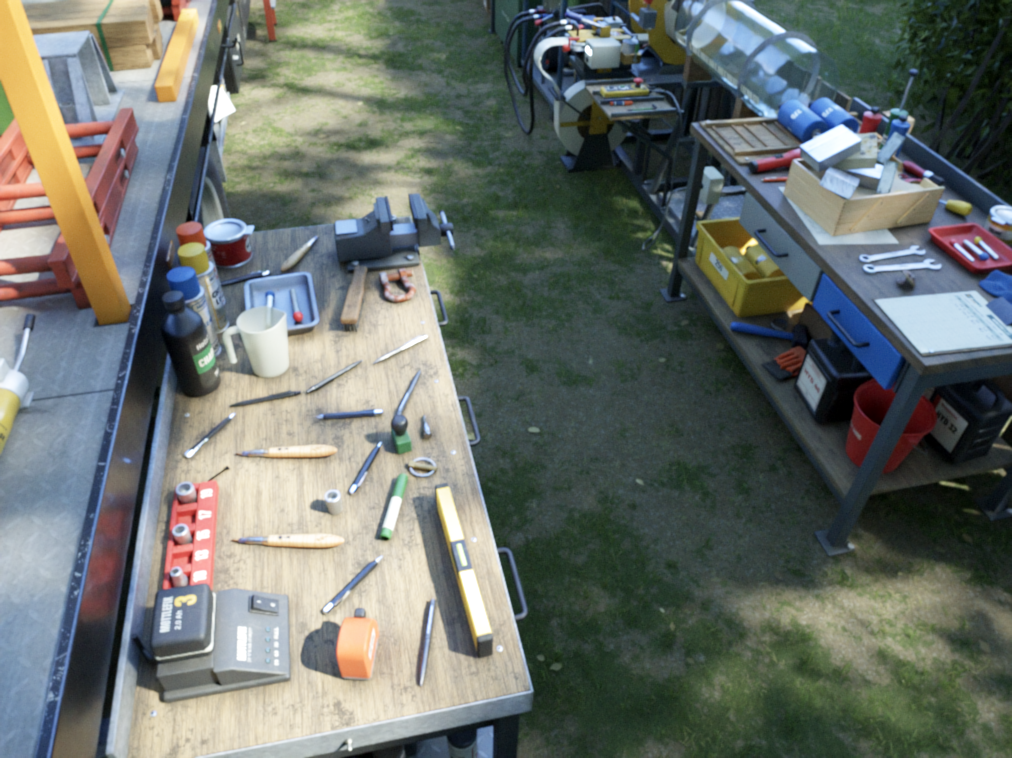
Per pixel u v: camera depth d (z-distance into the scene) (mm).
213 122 2536
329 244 1920
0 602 939
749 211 2377
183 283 1447
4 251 1551
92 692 924
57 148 1150
